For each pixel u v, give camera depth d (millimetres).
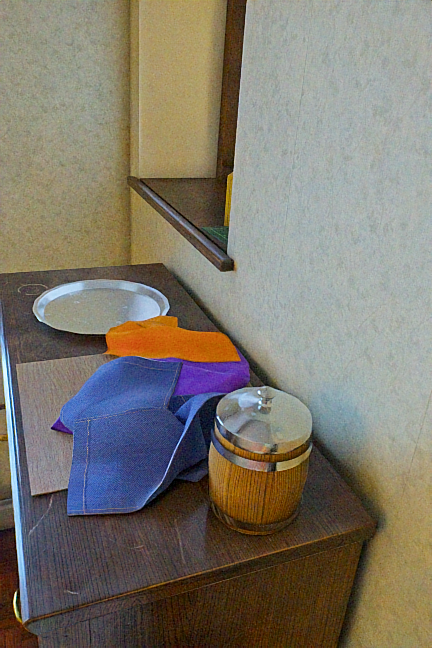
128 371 859
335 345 734
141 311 1121
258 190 900
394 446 640
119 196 1744
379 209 621
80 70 1548
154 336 963
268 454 562
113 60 1568
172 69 1532
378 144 611
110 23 1525
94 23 1511
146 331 964
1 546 2056
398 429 630
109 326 1051
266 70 832
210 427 758
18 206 1646
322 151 715
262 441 556
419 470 604
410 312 591
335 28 662
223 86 1586
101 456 692
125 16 1531
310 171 747
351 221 672
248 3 864
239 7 1482
